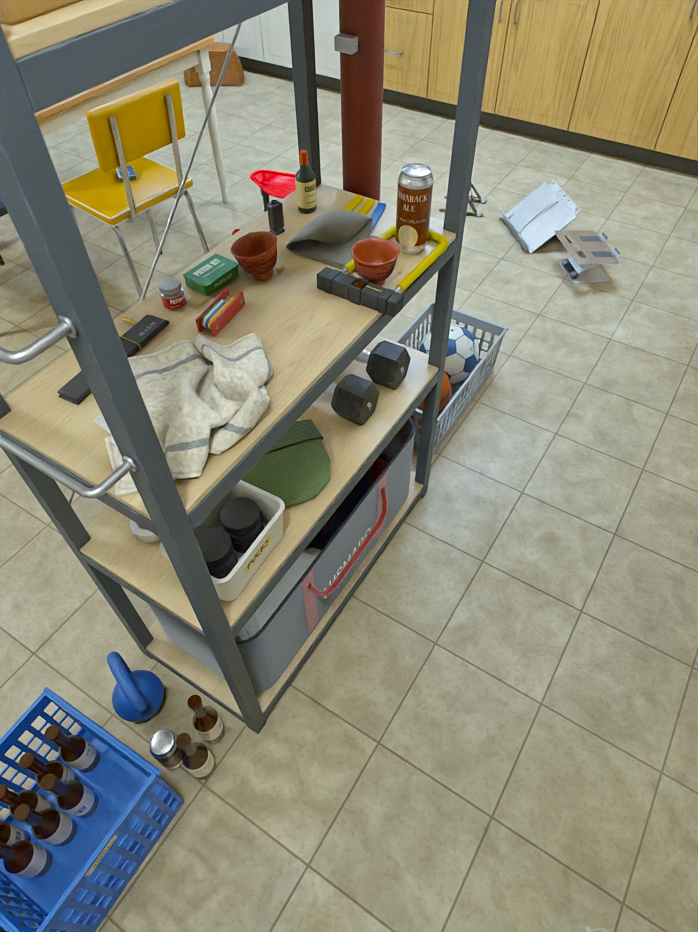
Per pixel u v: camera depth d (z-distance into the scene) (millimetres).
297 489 1297
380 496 1649
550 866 1363
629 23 3011
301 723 1561
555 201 2910
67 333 568
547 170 3410
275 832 1410
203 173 3427
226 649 1152
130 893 1339
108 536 1256
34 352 547
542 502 1987
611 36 3085
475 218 3097
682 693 1599
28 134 451
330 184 3334
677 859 1369
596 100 3306
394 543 1895
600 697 1594
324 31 3850
